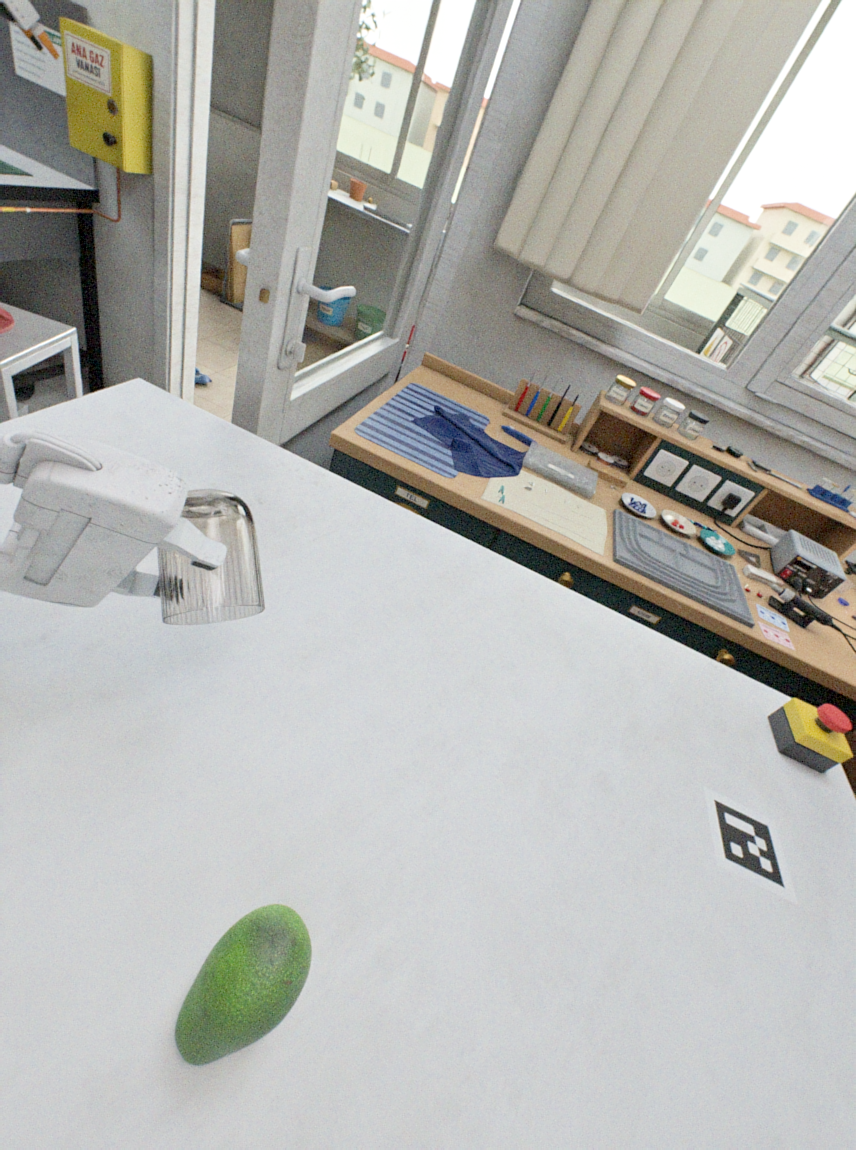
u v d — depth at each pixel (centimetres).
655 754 64.2
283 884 40.7
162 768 44.1
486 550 85.5
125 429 77.3
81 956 33.9
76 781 41.3
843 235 129.7
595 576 111.2
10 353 121.2
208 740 47.2
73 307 206.0
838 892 57.9
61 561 34.9
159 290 188.7
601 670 72.6
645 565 112.1
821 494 141.2
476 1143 33.6
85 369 220.1
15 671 46.0
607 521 123.0
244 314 86.8
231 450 82.4
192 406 88.3
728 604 111.6
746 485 139.6
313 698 54.0
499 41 123.0
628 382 140.5
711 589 112.7
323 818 45.4
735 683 81.0
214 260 376.2
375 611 66.5
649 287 137.0
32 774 40.6
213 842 41.3
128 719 46.2
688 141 116.1
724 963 47.7
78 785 41.1
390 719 55.2
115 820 40.2
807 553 127.9
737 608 111.6
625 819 55.7
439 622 68.9
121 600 55.1
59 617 51.3
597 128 119.4
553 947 43.9
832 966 51.1
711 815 60.0
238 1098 31.6
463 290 158.2
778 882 56.2
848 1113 42.0
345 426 114.6
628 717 67.5
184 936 36.4
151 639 52.8
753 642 106.7
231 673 53.0
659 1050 40.9
